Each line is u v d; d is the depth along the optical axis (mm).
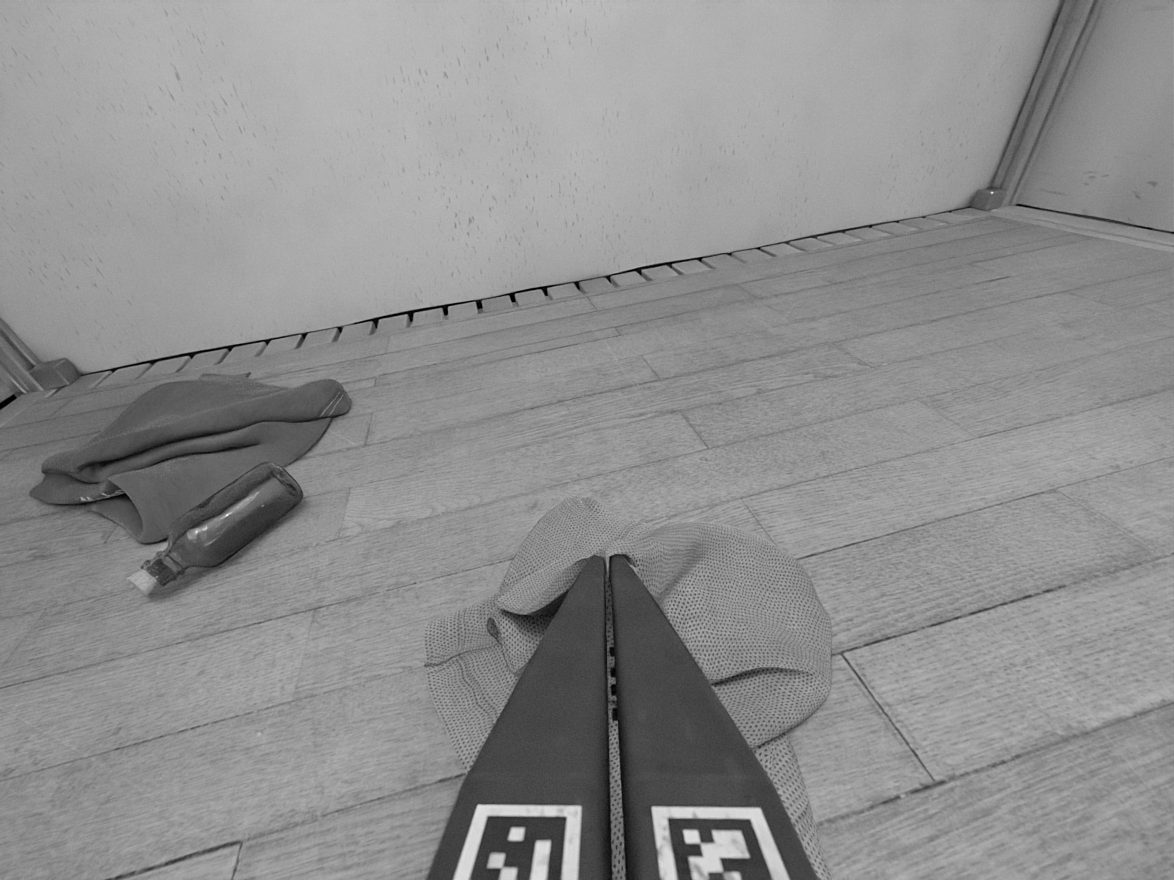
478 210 607
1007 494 286
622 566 159
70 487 380
